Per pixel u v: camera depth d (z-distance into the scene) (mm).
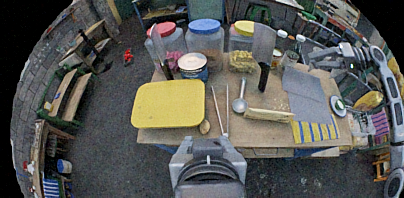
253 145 453
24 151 429
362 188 964
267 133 464
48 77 789
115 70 1523
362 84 171
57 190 724
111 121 1296
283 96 504
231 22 1786
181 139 464
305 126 465
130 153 1196
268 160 1157
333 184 1044
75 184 1079
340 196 989
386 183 96
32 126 550
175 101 418
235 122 477
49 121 1000
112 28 1618
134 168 1156
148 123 398
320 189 1045
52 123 1068
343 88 1053
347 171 1068
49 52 570
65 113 1069
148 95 428
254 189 1090
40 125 623
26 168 371
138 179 1127
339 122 470
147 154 1192
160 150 1201
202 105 410
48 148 892
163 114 406
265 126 471
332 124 464
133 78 1450
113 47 1732
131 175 1137
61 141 1245
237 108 487
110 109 1340
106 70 1536
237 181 124
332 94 513
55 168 1071
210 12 1497
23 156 388
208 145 164
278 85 520
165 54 403
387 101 120
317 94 508
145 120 402
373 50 87
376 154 1075
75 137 1247
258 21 1828
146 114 408
